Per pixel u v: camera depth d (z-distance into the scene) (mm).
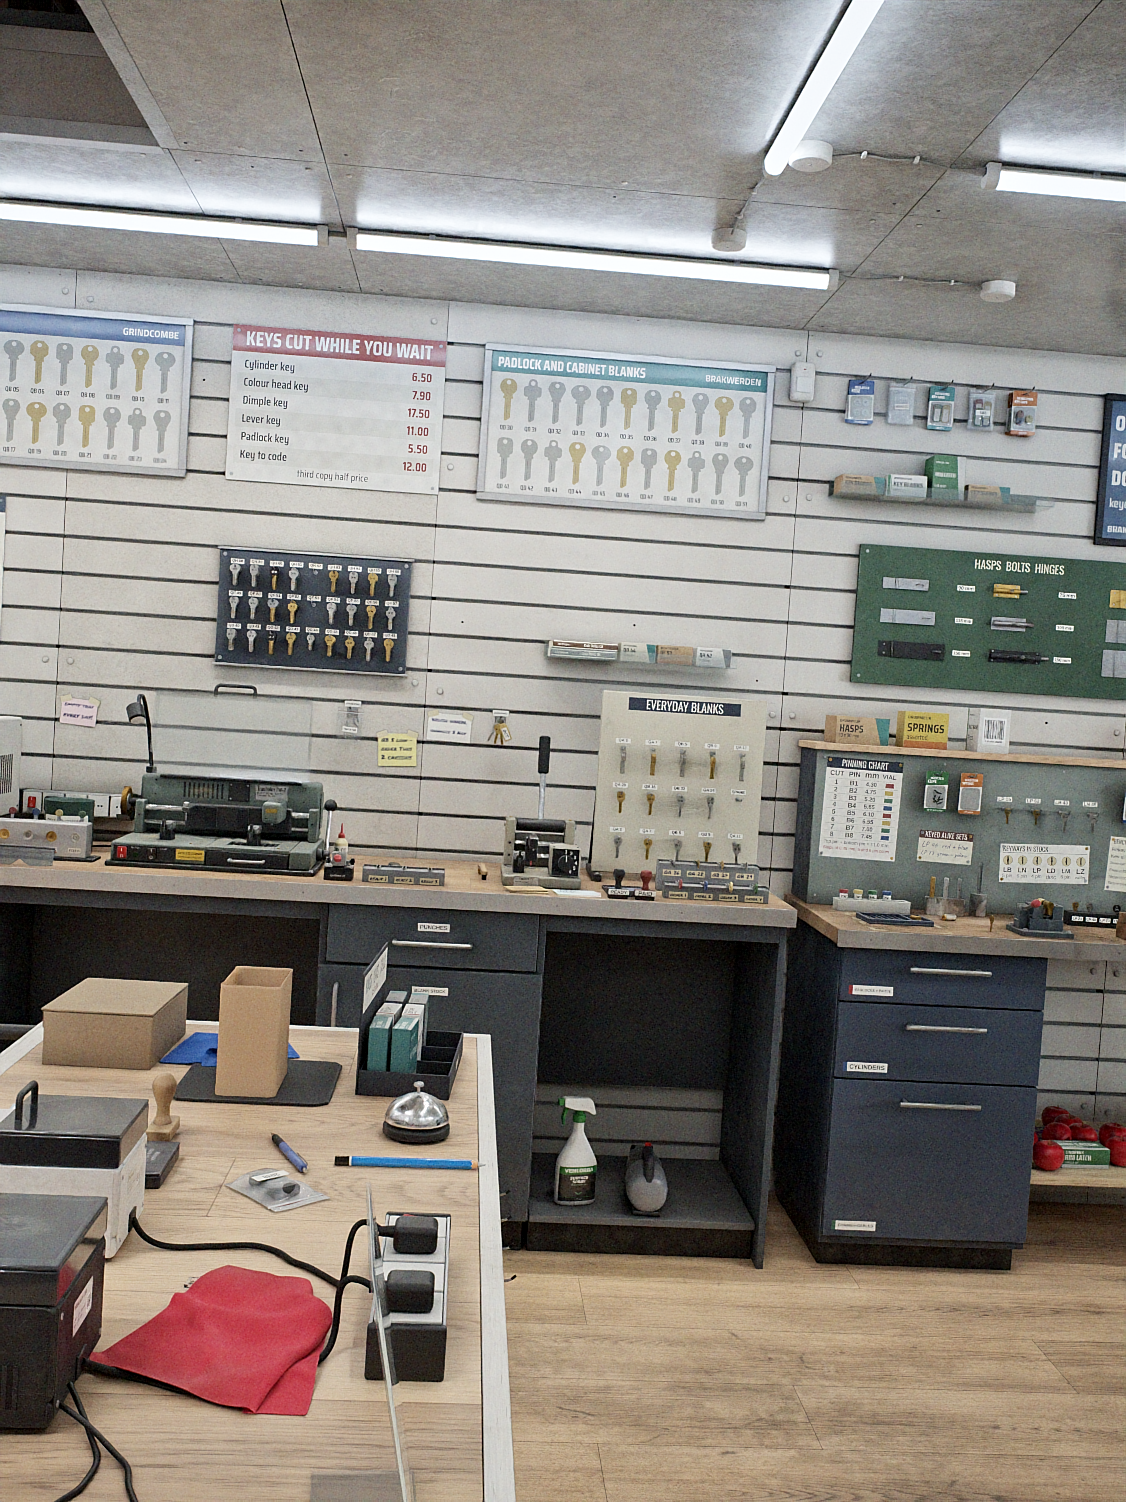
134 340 3784
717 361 3886
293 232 3263
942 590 3953
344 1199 1510
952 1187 3461
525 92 2480
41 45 2820
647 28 2216
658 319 3883
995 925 3606
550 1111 3966
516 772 3915
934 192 2826
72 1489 940
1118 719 4023
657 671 3928
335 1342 1182
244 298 3806
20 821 3395
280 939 3843
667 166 2780
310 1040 2168
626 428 3883
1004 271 3290
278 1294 1253
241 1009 1839
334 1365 1142
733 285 3535
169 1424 1037
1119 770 3832
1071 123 2463
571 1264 3405
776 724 3957
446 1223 1363
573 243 3288
